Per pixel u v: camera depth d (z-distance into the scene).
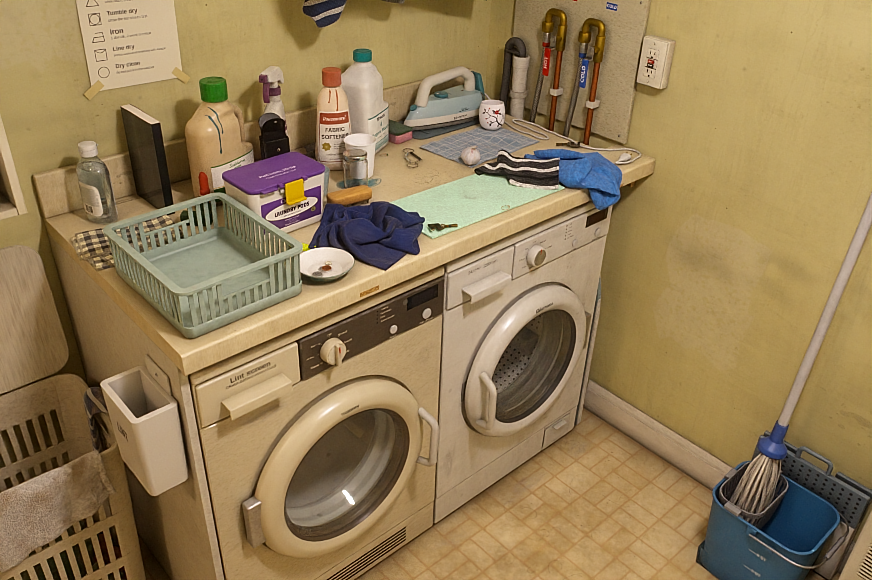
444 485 2.099
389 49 2.142
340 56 2.042
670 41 1.910
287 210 1.626
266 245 1.511
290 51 1.935
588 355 2.364
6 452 1.787
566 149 2.112
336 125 1.883
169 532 1.818
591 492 2.297
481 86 2.250
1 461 1.870
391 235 1.649
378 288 1.550
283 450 1.557
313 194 1.657
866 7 1.580
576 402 2.432
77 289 1.677
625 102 2.075
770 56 1.760
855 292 1.800
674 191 2.074
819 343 1.778
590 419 2.567
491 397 1.896
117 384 1.446
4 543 1.509
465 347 1.890
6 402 1.740
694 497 2.293
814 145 1.755
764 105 1.810
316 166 1.653
